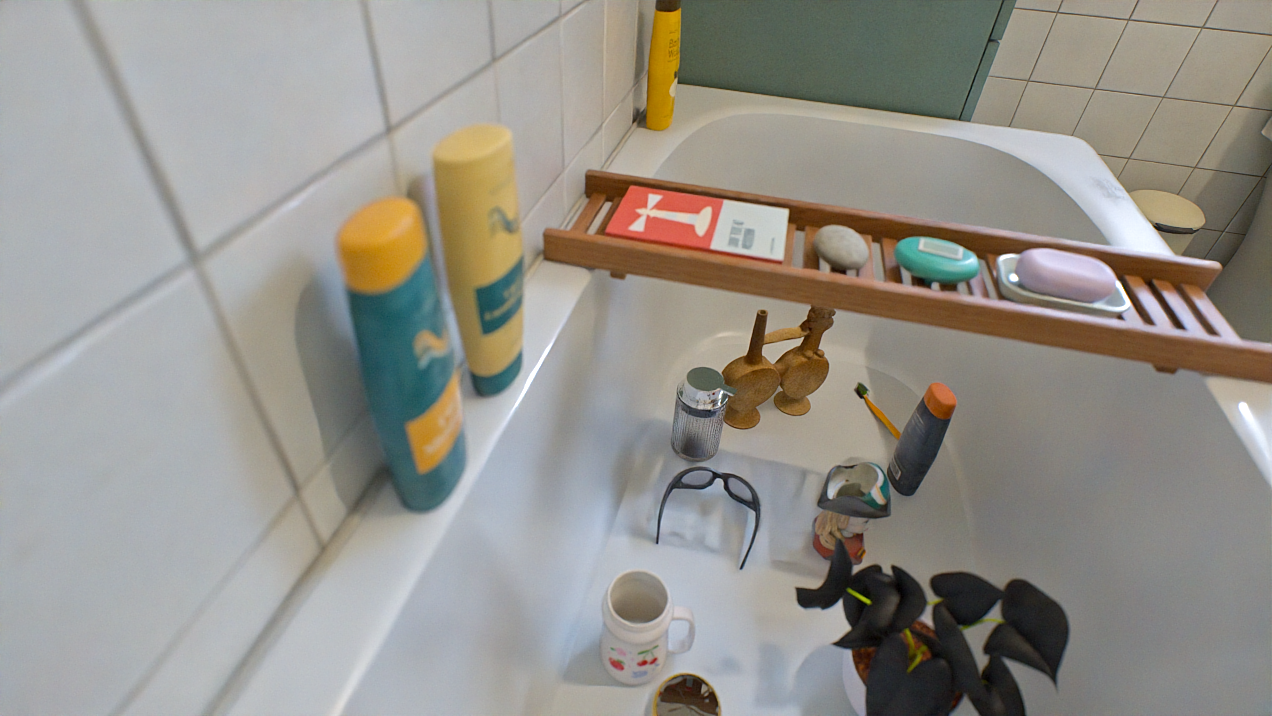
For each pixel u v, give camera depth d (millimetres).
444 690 471
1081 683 662
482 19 468
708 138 1040
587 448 783
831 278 618
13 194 201
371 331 334
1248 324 1566
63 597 243
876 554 913
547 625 730
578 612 819
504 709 625
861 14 1032
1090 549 698
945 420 892
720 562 891
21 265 207
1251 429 538
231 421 308
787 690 764
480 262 430
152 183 245
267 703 337
